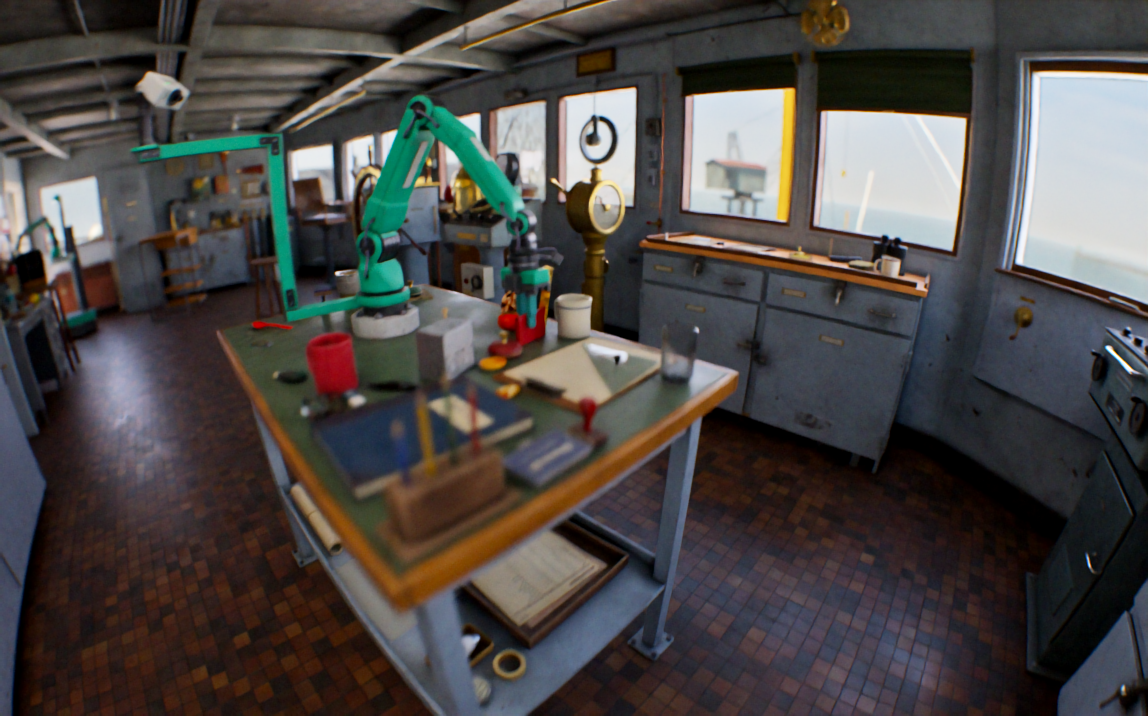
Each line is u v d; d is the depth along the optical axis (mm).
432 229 3379
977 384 1747
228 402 2540
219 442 2102
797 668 1061
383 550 446
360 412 687
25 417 1798
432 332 833
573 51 3154
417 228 3284
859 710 895
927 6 1504
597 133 3336
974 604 1128
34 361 2287
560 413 747
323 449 618
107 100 2593
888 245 1909
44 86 1782
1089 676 554
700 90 2638
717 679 1063
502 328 1135
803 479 1931
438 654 530
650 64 2876
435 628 514
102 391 2551
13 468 1110
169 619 1060
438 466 485
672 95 2837
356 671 1052
